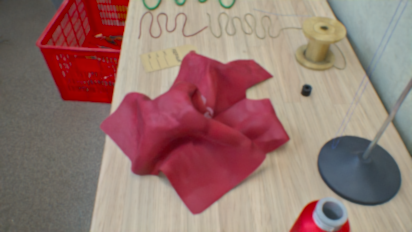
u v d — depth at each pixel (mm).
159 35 678
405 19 525
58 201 1414
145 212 433
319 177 468
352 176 451
